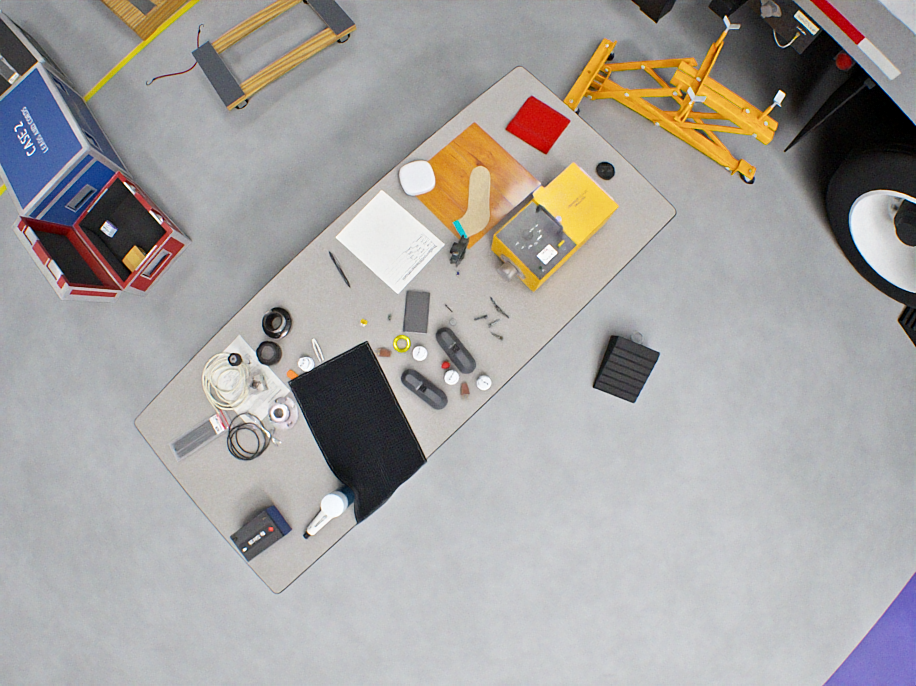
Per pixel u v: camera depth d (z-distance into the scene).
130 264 2.437
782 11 1.728
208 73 2.514
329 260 1.779
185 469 1.704
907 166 1.777
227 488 1.697
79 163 2.194
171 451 1.711
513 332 1.749
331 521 1.685
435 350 1.744
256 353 1.715
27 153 2.175
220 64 2.519
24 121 2.197
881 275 2.314
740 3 2.135
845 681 2.267
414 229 1.788
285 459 1.708
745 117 2.115
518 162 1.812
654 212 1.792
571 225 1.617
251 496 1.694
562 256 1.609
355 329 1.753
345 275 1.773
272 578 1.664
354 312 1.759
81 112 2.420
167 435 1.717
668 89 2.167
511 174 1.807
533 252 1.611
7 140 2.187
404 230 1.788
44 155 2.171
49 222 2.197
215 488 1.697
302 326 1.755
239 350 1.748
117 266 2.428
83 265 2.278
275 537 1.587
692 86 2.123
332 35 2.558
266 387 1.722
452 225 1.788
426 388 1.667
